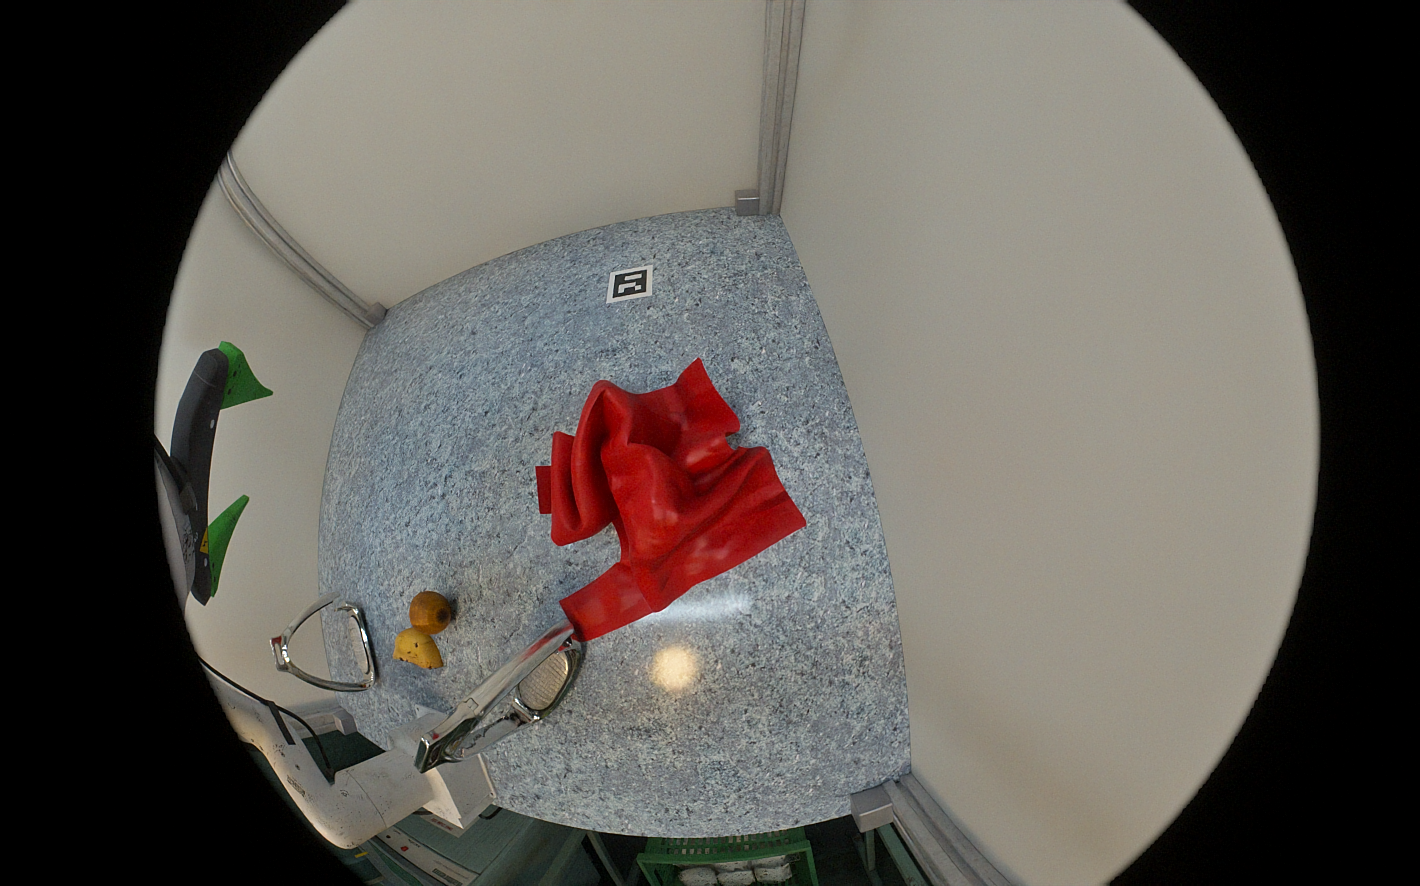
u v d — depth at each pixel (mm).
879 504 297
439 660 222
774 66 222
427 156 213
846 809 183
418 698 198
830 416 335
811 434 328
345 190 160
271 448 166
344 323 338
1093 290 67
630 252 427
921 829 113
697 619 265
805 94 237
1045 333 97
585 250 434
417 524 282
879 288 234
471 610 253
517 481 306
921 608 222
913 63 95
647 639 257
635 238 440
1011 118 65
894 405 247
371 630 219
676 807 188
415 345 380
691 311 383
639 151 342
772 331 373
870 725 223
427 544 274
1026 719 90
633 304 388
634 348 364
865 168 196
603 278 408
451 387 349
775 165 375
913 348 206
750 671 248
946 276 154
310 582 204
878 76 128
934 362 185
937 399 189
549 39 146
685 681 244
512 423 330
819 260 347
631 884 347
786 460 318
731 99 285
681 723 227
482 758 182
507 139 255
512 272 425
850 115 183
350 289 322
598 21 144
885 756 208
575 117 263
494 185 313
